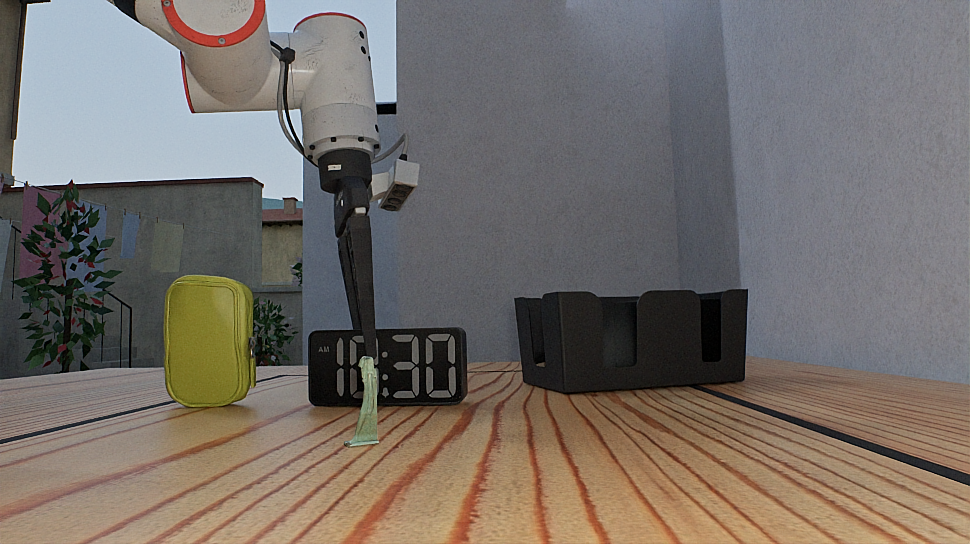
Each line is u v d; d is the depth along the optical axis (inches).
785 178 41.79
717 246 55.22
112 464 13.09
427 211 67.98
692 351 26.17
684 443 14.26
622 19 69.51
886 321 30.99
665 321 25.84
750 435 14.90
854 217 33.67
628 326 29.70
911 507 8.75
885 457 11.94
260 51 20.36
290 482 11.52
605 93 68.79
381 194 24.53
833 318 36.14
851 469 11.16
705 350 28.46
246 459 13.60
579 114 68.63
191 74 22.05
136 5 18.66
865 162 32.44
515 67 69.22
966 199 25.15
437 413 20.32
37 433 17.02
